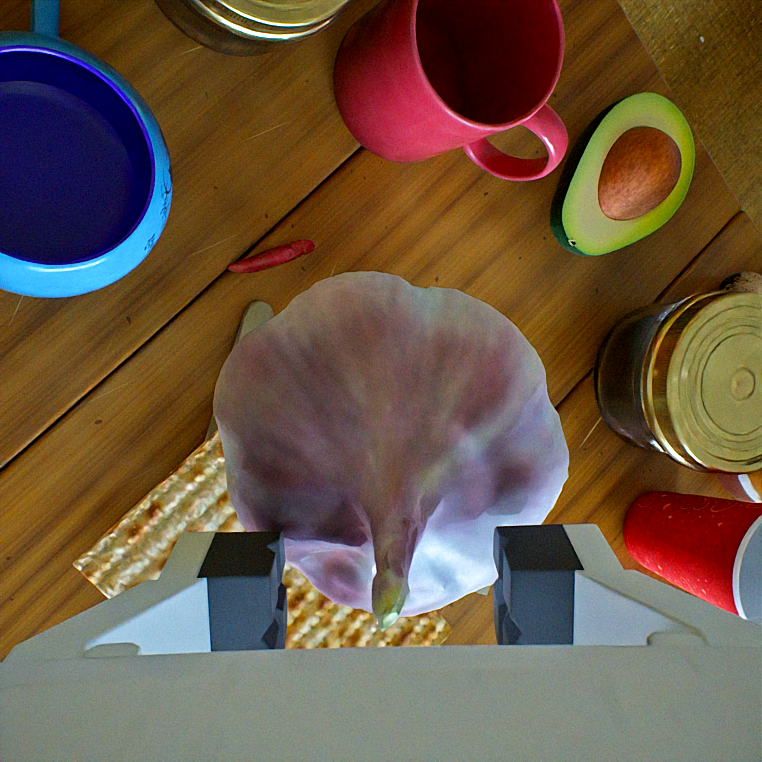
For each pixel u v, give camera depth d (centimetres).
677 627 10.3
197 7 40.2
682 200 54.3
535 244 55.4
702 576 52.1
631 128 52.6
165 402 47.1
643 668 8.0
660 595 10.9
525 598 11.9
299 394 13.2
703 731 7.2
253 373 13.7
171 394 47.2
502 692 7.7
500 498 13.4
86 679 8.0
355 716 7.4
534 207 55.2
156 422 46.9
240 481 14.0
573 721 7.3
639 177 51.0
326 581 14.3
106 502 46.2
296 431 13.2
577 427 57.5
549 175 55.5
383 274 14.4
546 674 7.9
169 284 46.7
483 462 13.2
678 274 60.0
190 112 46.7
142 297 46.3
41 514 45.1
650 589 11.1
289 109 48.7
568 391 57.2
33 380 44.5
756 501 60.6
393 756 6.9
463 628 55.1
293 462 13.3
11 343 44.0
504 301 54.8
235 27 40.6
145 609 10.8
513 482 13.5
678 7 144.7
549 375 56.5
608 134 52.0
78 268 39.0
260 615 11.9
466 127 42.6
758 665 8.1
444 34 51.5
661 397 50.4
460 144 46.3
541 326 56.0
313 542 13.4
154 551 44.0
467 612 55.1
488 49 49.2
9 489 44.4
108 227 44.7
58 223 43.9
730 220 61.7
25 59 41.6
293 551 14.0
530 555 12.2
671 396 49.9
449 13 49.5
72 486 45.5
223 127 47.4
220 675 8.0
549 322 56.2
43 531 45.2
